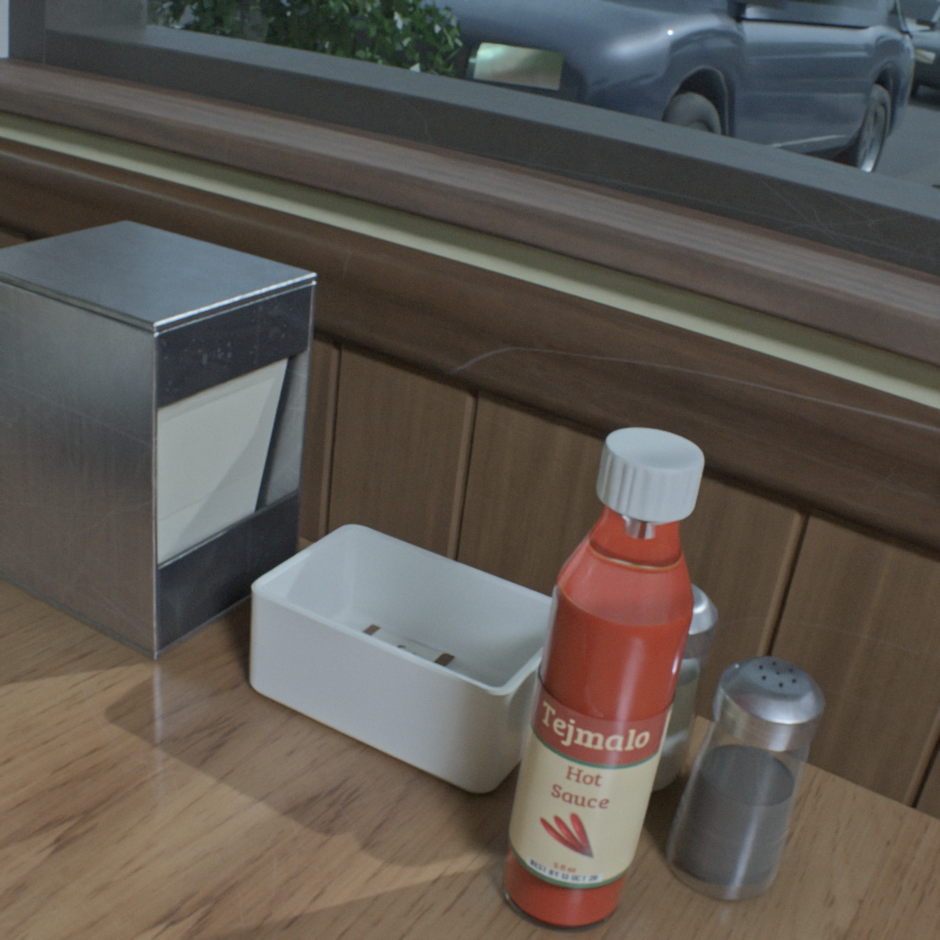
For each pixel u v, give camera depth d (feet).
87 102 2.210
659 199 1.942
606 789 1.154
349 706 1.486
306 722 1.531
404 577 1.672
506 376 1.891
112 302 1.441
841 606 1.729
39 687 1.515
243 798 1.384
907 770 1.751
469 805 1.426
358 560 1.703
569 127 1.997
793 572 1.759
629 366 1.744
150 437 1.457
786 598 1.778
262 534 1.742
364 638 1.436
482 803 1.432
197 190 2.164
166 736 1.466
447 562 1.628
